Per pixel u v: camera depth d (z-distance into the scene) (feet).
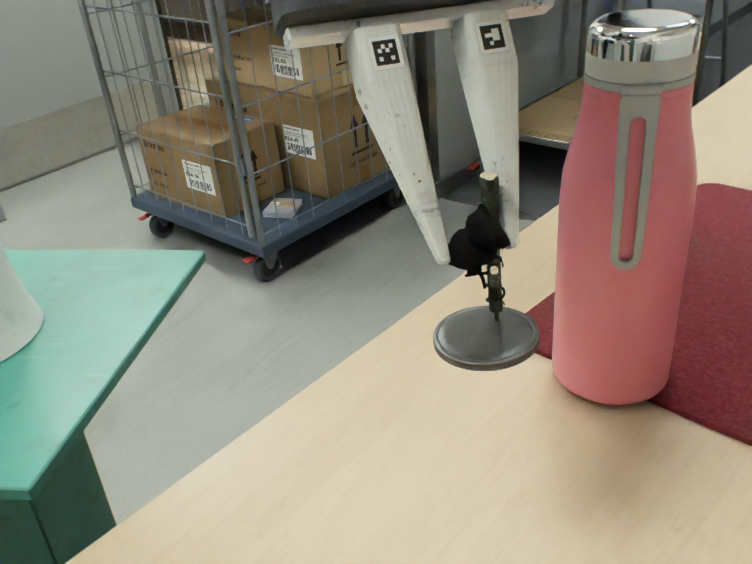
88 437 6.096
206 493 1.405
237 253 8.681
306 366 6.690
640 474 1.365
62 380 2.017
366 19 0.972
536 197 9.369
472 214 0.981
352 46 0.968
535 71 10.533
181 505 1.385
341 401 1.605
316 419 1.561
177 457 5.809
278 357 6.841
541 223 2.252
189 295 7.933
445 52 8.850
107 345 2.146
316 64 7.950
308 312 7.463
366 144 8.694
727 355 1.622
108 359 2.085
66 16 11.002
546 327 1.761
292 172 8.693
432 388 1.619
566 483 1.359
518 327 1.072
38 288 2.468
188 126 8.374
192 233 9.232
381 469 1.423
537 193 9.469
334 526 1.314
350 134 8.440
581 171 1.307
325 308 7.503
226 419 6.150
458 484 1.376
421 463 1.428
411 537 1.281
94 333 2.206
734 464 1.370
